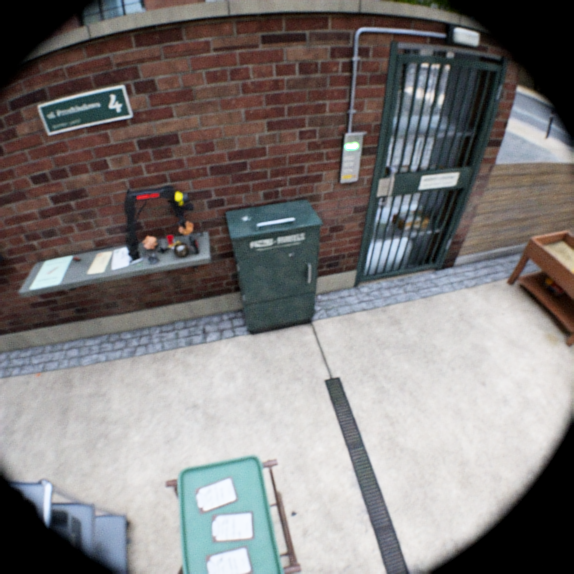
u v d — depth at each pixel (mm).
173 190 1690
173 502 1589
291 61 1504
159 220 1974
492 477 1535
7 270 1942
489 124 1956
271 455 1778
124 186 1769
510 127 7222
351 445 1787
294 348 2368
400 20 1430
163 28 1279
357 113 1763
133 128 1562
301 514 1521
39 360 2382
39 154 1518
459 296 2674
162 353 2402
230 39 1375
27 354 2433
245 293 2114
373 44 1507
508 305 2543
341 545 1387
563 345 2152
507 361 2120
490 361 2139
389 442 1782
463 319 2469
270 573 792
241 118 1656
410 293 2741
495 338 2291
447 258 2877
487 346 2242
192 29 1309
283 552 1382
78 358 2390
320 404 2010
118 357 2386
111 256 1941
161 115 1553
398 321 2507
